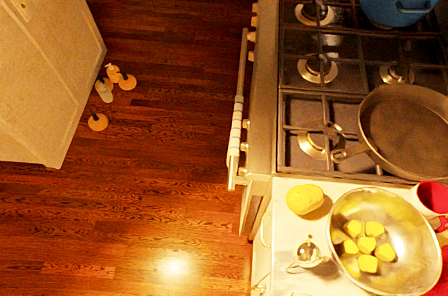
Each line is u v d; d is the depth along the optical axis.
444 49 1.083
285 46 1.153
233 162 1.127
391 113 0.941
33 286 1.548
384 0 1.072
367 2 1.131
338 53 1.140
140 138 1.968
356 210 0.801
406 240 0.754
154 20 2.517
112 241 1.652
